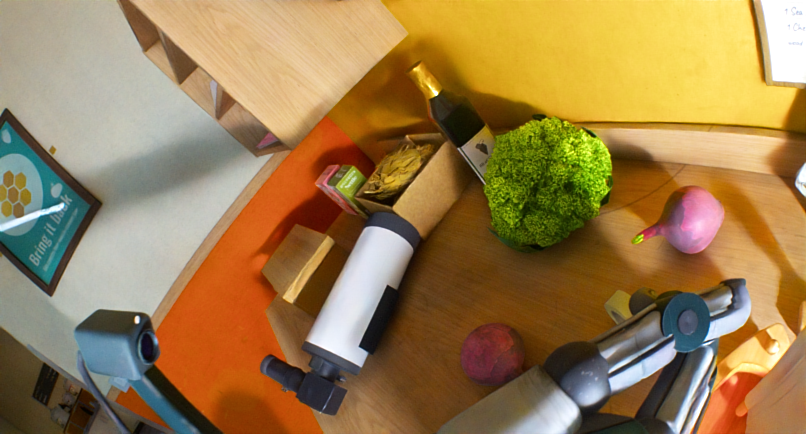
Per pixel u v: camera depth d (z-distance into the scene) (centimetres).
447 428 8.1
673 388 6.4
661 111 32.0
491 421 7.3
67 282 74.5
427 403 39.3
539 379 7.6
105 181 78.4
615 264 33.8
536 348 34.6
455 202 63.6
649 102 32.4
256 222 105.6
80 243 76.2
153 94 81.6
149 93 80.9
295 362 64.5
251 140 79.3
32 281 65.7
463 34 45.1
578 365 7.2
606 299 32.1
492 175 40.1
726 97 22.9
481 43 44.5
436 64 55.4
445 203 62.5
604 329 30.2
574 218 34.3
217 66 38.5
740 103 21.7
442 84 59.4
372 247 54.7
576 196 33.1
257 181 102.9
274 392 117.5
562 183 31.8
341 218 95.3
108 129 76.2
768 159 21.2
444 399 38.1
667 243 30.0
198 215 95.7
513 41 40.3
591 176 32.6
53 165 66.5
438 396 39.0
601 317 31.3
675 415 5.6
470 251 52.6
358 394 47.9
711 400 16.3
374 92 78.0
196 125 90.6
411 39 53.2
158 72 80.9
